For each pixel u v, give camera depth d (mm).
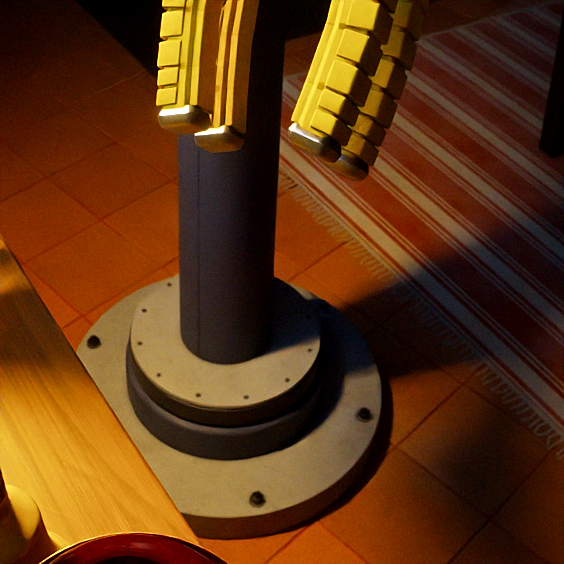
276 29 1307
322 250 2048
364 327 1881
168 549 403
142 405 1577
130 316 1794
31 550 440
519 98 2569
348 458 1576
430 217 2148
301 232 2089
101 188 2168
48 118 2375
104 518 520
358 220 2126
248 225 1444
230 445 1541
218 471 1542
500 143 2394
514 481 1619
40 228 2053
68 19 2779
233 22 437
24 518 444
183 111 405
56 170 2212
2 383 588
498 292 1973
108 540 406
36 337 620
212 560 428
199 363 1574
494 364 1822
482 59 2720
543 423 1716
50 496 529
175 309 1665
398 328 1884
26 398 581
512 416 1729
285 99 2487
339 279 1982
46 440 558
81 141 2305
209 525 1487
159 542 407
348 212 2146
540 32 2883
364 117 403
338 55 377
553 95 2297
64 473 541
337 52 377
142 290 1848
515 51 2774
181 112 406
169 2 415
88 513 522
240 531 1498
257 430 1538
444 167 2298
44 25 2751
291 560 1484
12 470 540
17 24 2747
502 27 2888
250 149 1376
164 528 518
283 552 1494
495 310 1932
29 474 539
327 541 1514
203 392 1528
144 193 2162
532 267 2039
